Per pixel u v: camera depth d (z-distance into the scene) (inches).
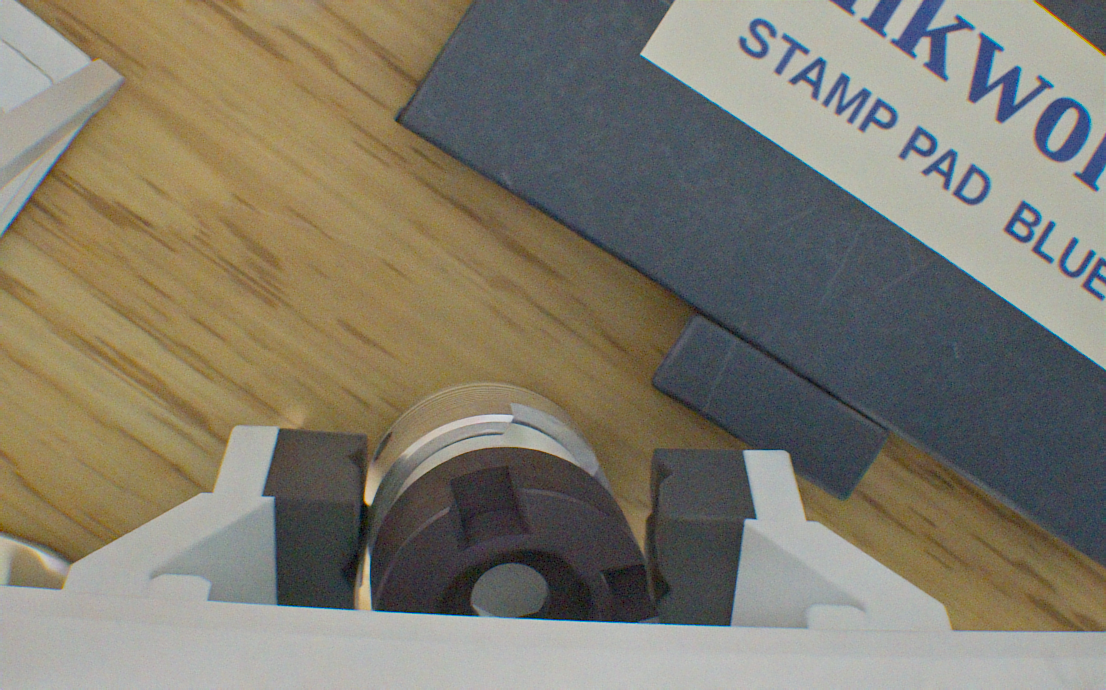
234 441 7.30
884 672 5.49
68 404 7.97
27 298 7.83
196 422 8.07
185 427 8.06
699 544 7.06
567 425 7.88
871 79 7.52
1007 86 7.60
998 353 7.90
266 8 7.67
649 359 8.26
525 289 8.11
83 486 8.07
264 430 7.41
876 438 7.95
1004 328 7.88
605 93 7.41
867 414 7.90
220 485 6.97
